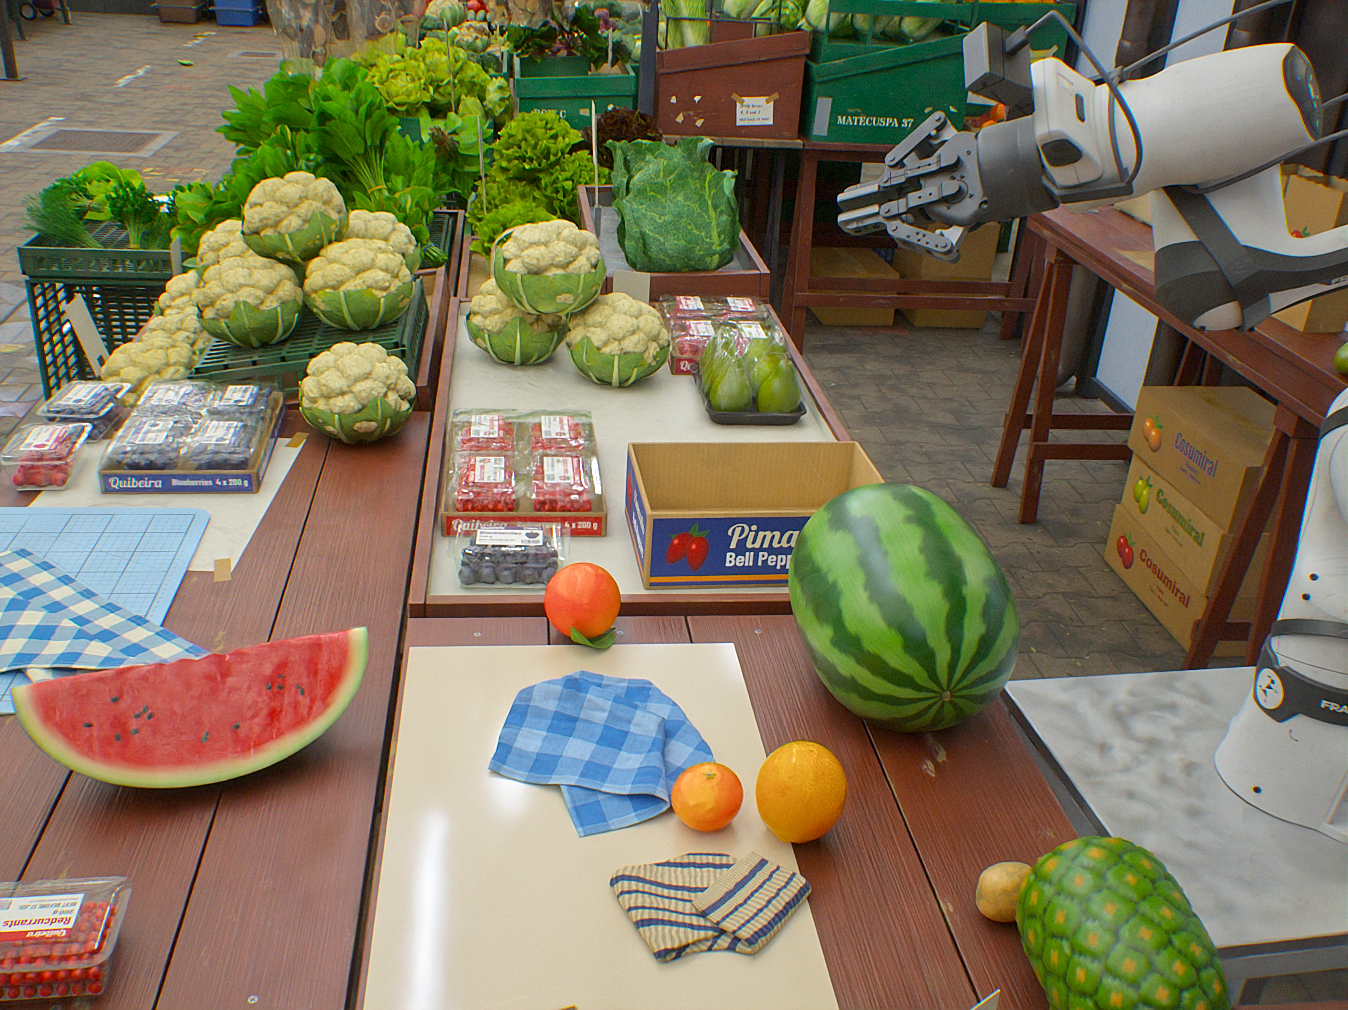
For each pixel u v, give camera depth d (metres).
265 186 2.020
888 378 4.721
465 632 1.321
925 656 1.112
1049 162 0.924
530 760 1.125
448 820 1.057
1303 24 3.417
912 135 1.037
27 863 1.074
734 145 4.512
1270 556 2.473
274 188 2.014
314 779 1.189
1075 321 4.496
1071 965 0.849
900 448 4.128
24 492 1.673
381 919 0.954
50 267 3.249
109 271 3.268
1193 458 3.054
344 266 1.984
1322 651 1.114
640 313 1.993
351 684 1.206
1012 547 3.543
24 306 4.860
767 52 4.408
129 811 1.134
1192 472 3.060
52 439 1.699
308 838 1.117
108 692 1.129
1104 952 0.836
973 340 5.184
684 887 0.991
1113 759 1.237
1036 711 1.302
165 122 8.246
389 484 1.760
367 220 2.169
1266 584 2.489
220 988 0.964
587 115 4.444
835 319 5.236
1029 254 5.008
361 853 1.104
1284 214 0.965
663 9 4.522
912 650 1.112
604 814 1.072
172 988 0.962
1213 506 2.976
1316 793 1.150
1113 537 3.452
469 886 0.990
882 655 1.120
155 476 1.678
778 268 5.981
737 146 4.627
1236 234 0.944
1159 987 0.812
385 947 0.929
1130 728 1.285
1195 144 0.897
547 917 0.965
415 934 0.942
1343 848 1.138
